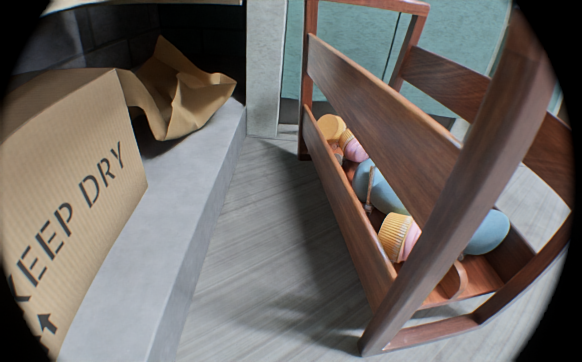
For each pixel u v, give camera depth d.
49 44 0.541
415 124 0.182
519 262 0.286
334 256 0.437
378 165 0.245
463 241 0.158
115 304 0.253
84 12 0.641
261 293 0.374
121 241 0.317
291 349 0.315
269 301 0.365
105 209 0.291
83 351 0.209
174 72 0.600
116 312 0.246
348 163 0.505
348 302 0.372
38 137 0.186
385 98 0.221
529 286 0.263
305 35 0.477
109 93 0.281
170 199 0.387
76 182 0.238
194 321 0.332
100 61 0.760
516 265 0.289
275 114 0.709
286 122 0.830
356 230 0.314
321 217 0.508
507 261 0.303
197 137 0.542
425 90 0.474
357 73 0.273
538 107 0.098
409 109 0.189
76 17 0.614
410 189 0.196
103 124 0.276
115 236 0.315
